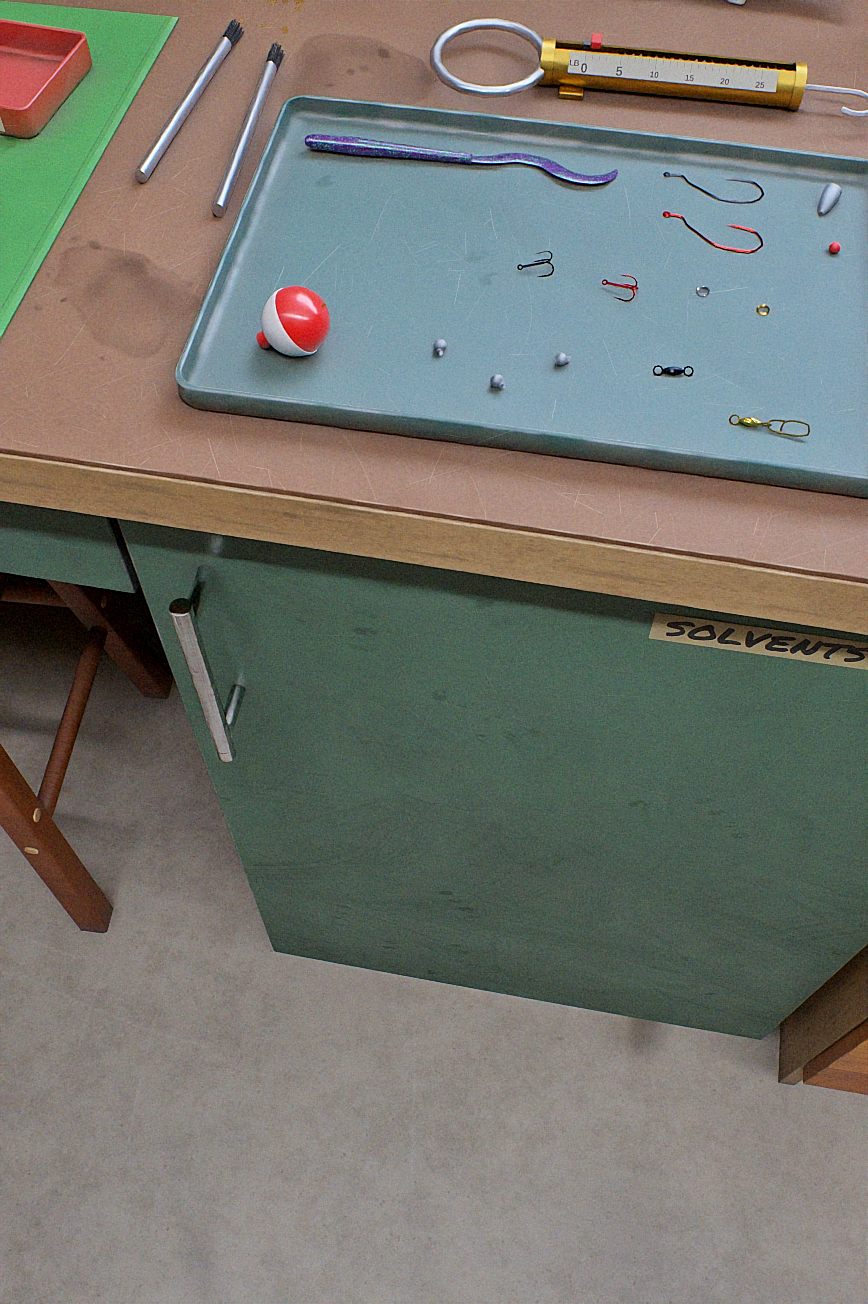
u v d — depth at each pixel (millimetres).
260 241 581
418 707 709
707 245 583
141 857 1362
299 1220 1159
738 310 558
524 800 795
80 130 630
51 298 563
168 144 624
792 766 687
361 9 703
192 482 508
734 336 549
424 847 902
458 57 676
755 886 851
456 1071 1238
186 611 582
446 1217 1162
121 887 1342
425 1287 1128
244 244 578
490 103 652
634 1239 1153
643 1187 1179
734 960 997
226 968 1294
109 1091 1222
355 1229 1155
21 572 669
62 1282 1125
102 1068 1235
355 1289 1126
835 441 514
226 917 1325
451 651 646
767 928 919
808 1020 1161
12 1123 1203
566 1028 1263
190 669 628
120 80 655
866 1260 1143
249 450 513
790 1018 1230
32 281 569
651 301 561
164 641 696
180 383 513
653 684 637
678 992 1103
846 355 543
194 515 528
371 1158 1191
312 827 910
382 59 674
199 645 610
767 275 572
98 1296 1119
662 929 963
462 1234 1154
